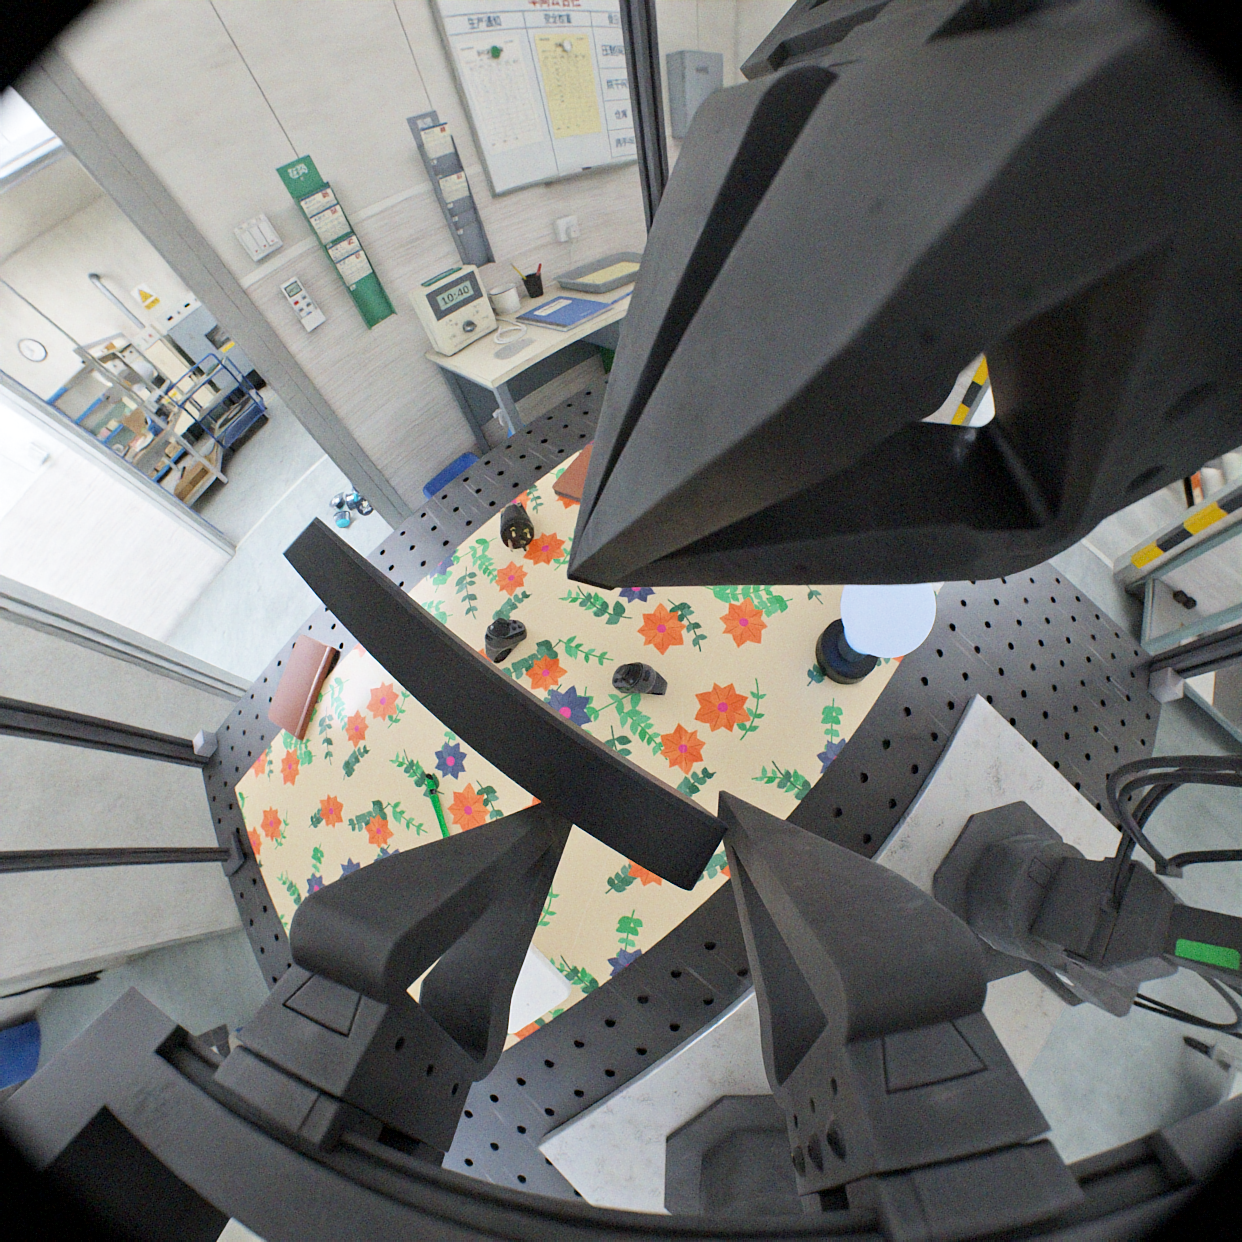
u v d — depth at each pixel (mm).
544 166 798
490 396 1338
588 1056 282
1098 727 331
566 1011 311
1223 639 237
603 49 573
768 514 50
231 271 501
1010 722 380
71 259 1558
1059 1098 419
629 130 825
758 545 50
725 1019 278
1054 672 381
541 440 696
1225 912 469
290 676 538
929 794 347
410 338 992
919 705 409
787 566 51
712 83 746
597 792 82
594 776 83
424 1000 53
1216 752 682
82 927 456
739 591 510
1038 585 439
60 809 479
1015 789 321
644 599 523
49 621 513
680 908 357
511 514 560
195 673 1005
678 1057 262
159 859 294
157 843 723
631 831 79
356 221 622
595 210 1033
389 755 473
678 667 478
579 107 689
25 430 727
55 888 425
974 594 455
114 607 1406
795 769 406
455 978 57
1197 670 269
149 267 2145
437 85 479
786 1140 187
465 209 769
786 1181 148
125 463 1183
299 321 706
